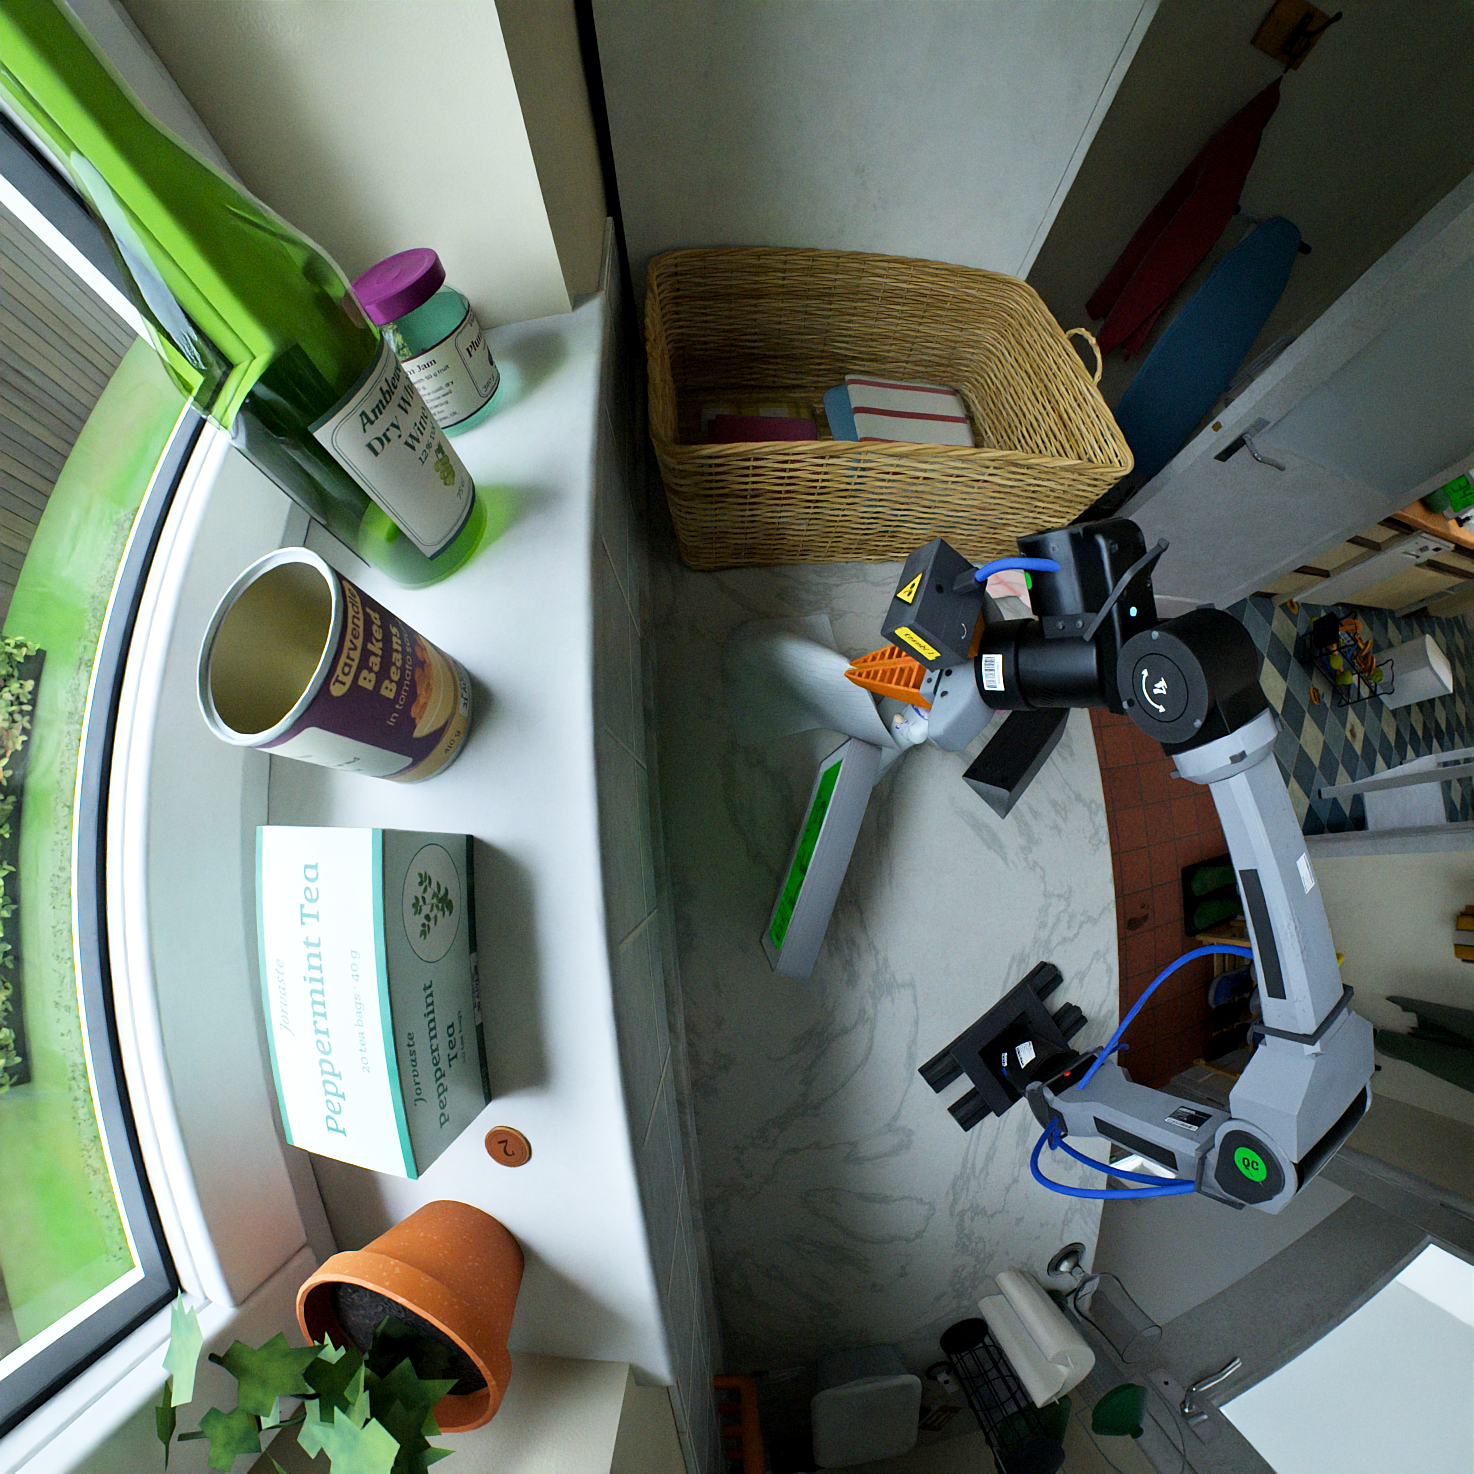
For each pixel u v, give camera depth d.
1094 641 0.244
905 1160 0.515
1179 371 0.999
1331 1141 0.114
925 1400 0.408
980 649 0.307
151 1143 0.105
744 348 0.650
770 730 0.621
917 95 0.284
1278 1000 0.148
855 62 0.256
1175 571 1.240
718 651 0.642
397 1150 0.136
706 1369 0.340
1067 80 0.229
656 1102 0.370
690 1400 0.240
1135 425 1.235
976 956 0.568
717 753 0.617
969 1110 0.501
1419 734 1.573
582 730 0.243
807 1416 0.408
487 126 0.155
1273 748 1.550
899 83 0.273
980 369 0.665
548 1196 0.197
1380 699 1.611
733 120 0.328
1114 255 0.797
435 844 0.196
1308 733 1.565
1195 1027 1.337
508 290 0.275
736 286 0.546
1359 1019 0.125
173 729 0.154
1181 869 1.460
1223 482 0.788
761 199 0.432
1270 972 0.154
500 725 0.244
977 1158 0.512
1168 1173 0.880
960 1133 0.521
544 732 0.243
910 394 0.656
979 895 0.583
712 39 0.237
